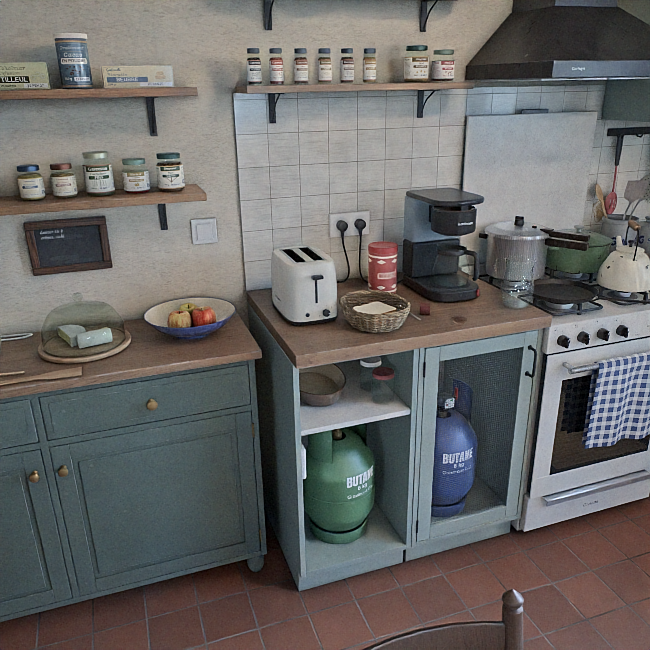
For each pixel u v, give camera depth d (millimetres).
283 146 2091
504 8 2195
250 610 2017
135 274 2078
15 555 1832
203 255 2134
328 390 2042
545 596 2052
